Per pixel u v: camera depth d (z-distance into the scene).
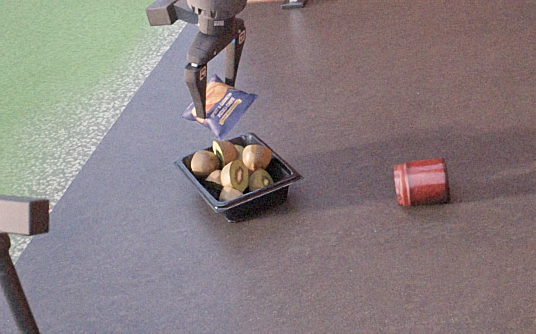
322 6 2.612
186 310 1.509
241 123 2.058
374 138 1.932
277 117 2.063
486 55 2.214
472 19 2.410
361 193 1.758
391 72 2.193
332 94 2.129
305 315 1.468
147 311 1.517
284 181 1.716
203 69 1.582
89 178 1.923
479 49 2.248
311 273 1.561
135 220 1.763
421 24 2.419
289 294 1.518
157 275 1.602
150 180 1.888
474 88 2.075
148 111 2.166
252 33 2.501
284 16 2.580
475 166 1.794
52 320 1.520
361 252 1.597
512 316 1.411
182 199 1.810
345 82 2.175
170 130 2.069
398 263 1.559
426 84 2.118
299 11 2.600
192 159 1.791
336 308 1.475
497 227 1.614
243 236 1.678
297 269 1.575
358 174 1.817
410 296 1.480
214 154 1.808
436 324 1.415
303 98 2.129
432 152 1.857
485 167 1.787
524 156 1.805
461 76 2.133
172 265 1.623
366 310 1.462
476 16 2.424
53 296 1.578
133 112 2.171
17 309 0.831
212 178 1.762
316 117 2.042
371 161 1.854
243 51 2.403
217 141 1.812
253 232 1.685
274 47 2.401
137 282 1.590
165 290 1.562
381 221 1.671
